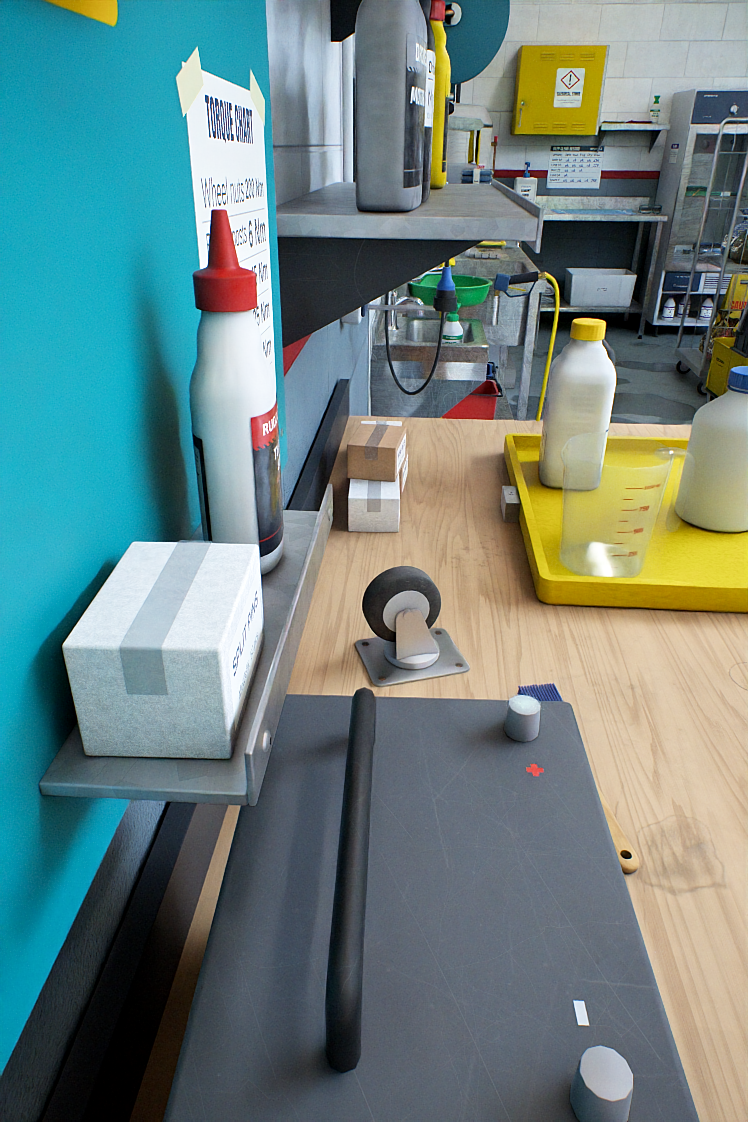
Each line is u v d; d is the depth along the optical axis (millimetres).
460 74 2613
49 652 281
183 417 427
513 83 6003
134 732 282
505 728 419
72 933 383
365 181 724
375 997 290
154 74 366
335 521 1068
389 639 753
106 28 311
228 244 354
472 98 6066
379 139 706
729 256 4763
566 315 6774
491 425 1443
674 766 652
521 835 358
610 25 5799
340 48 1307
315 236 728
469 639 816
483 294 2646
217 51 469
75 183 288
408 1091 262
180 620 280
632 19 5775
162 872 468
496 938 311
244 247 550
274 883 333
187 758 288
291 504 946
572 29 5824
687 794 624
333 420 1236
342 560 968
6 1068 326
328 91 1180
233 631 285
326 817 366
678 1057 274
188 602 291
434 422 1455
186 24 410
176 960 486
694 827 594
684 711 716
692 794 625
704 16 5742
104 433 322
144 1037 431
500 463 1270
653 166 6205
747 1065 443
